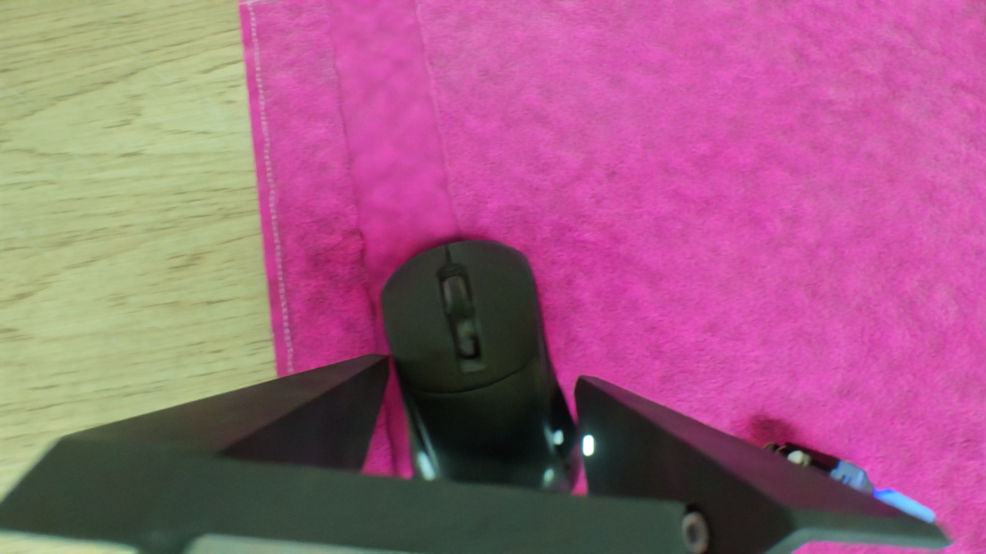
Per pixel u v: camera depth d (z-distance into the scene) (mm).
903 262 169
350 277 173
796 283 168
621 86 186
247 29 195
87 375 172
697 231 173
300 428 70
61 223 185
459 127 184
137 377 172
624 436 97
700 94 184
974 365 161
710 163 178
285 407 67
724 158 179
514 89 187
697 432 79
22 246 183
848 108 181
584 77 187
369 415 121
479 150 182
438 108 186
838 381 161
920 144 178
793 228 173
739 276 170
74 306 178
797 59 186
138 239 182
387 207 178
